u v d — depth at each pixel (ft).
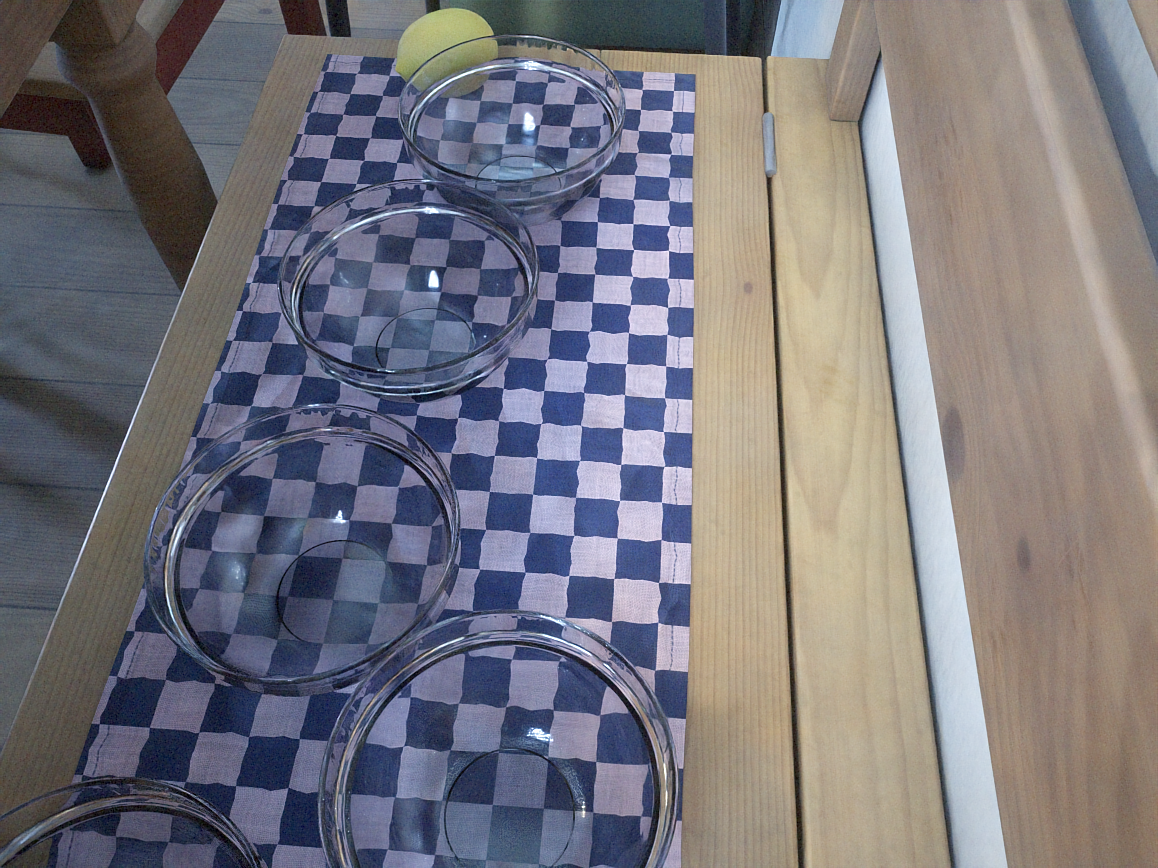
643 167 2.177
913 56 1.360
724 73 2.366
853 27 2.068
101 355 3.784
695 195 2.133
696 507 1.706
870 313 1.950
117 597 1.608
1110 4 1.108
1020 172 0.957
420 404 1.820
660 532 1.675
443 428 1.791
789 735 1.489
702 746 1.479
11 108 2.556
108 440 3.569
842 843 1.404
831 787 1.446
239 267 2.011
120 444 3.560
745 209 2.110
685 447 1.770
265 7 5.031
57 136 4.479
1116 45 1.088
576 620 1.586
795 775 1.506
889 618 1.593
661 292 1.975
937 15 1.260
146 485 1.725
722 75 2.361
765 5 4.227
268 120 2.264
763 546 1.664
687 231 2.069
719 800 1.435
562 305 1.954
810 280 1.998
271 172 2.168
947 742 1.477
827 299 1.970
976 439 1.030
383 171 2.166
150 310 3.910
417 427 1.792
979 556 1.001
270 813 1.420
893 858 1.393
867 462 1.758
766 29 4.142
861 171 2.178
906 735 1.489
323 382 1.847
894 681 1.535
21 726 1.491
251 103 4.613
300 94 2.316
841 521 1.692
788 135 2.243
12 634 3.157
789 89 2.333
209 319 1.935
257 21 4.965
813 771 1.459
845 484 1.732
